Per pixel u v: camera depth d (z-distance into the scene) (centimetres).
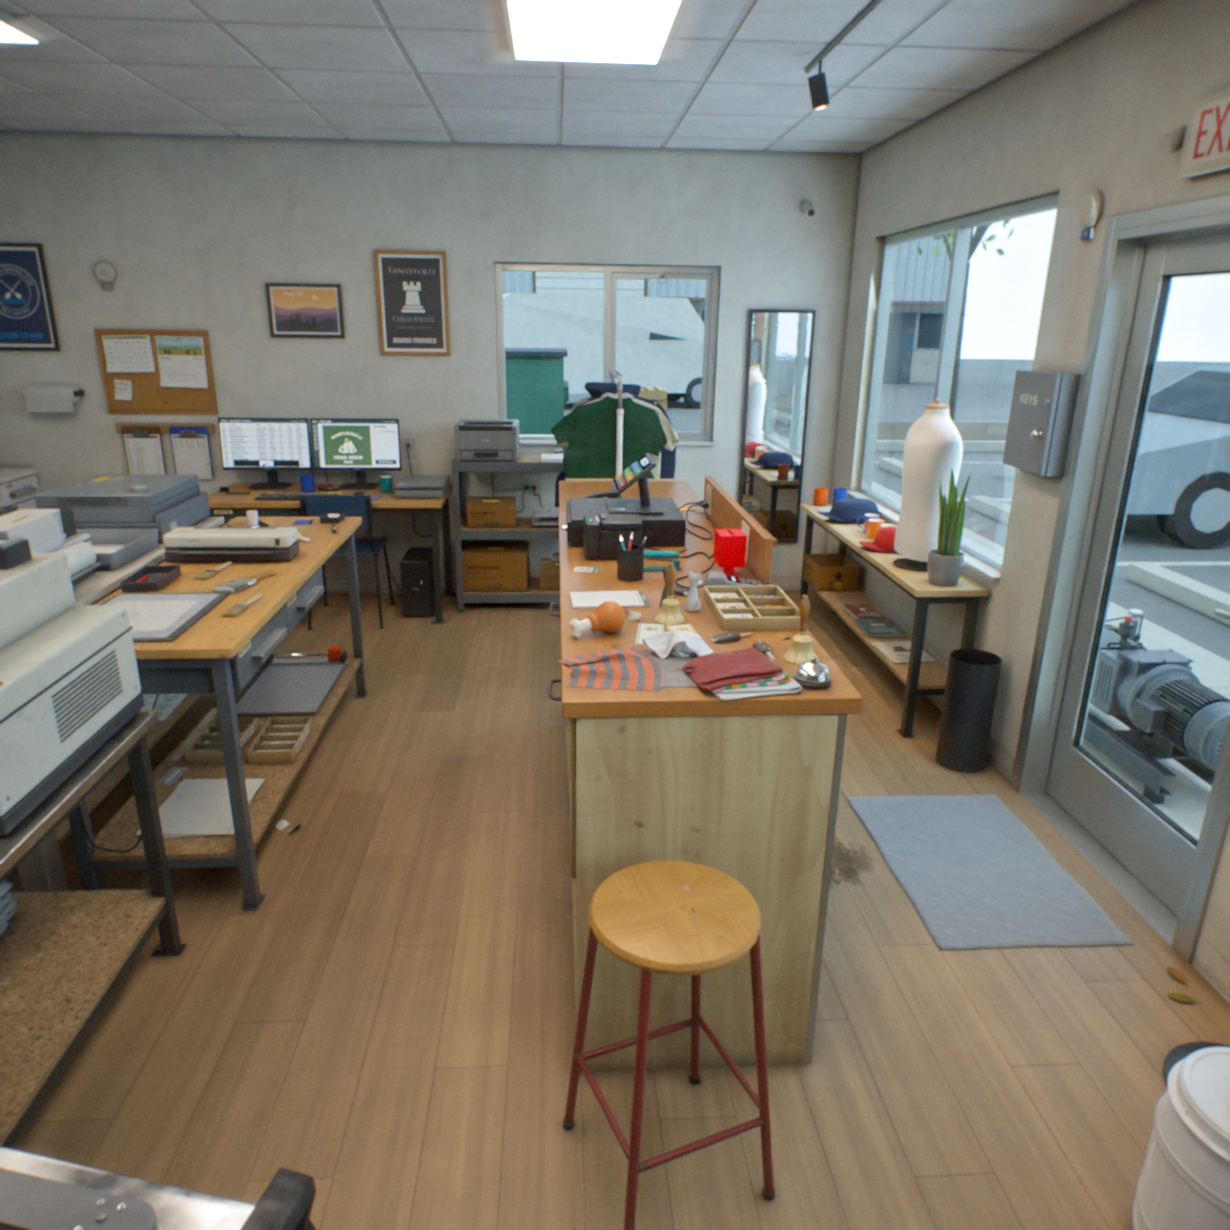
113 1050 225.6
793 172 539.6
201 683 260.2
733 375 575.2
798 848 204.5
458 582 561.0
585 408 461.9
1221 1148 155.7
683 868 190.3
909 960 261.6
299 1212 95.3
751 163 536.5
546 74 375.6
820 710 193.2
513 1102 212.2
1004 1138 204.7
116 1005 240.3
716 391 577.7
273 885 292.0
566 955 261.7
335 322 548.8
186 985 247.8
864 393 544.6
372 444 554.9
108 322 541.2
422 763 373.6
